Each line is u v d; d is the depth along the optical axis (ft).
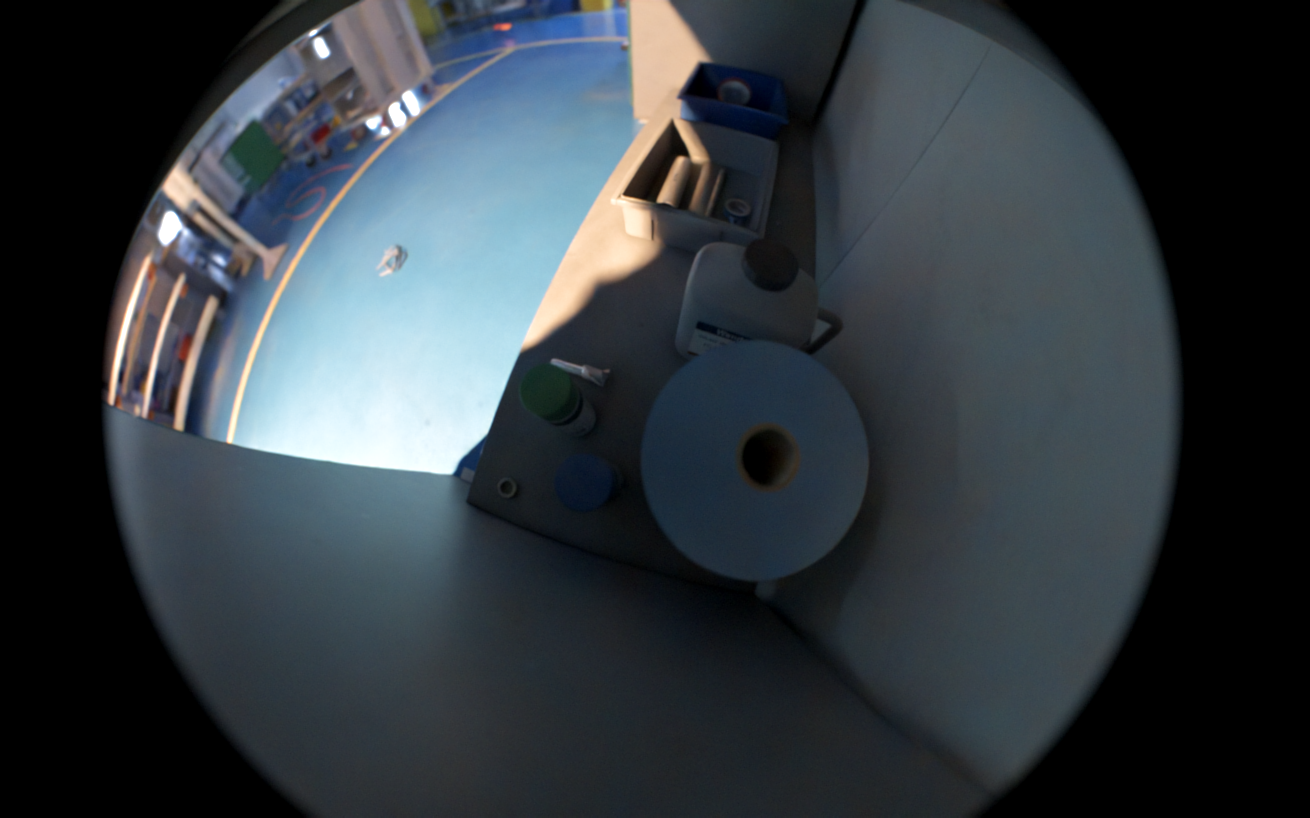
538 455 1.798
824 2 1.070
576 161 3.213
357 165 3.747
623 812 0.189
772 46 1.897
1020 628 0.238
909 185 1.089
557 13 6.671
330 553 0.532
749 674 0.696
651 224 1.945
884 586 0.828
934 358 0.915
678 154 2.412
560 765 0.270
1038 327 0.413
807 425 1.038
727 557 0.938
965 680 0.303
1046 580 0.231
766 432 1.110
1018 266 0.473
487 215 3.014
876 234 1.471
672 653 0.776
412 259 2.905
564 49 4.684
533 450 1.805
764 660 0.794
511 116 3.649
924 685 0.421
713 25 1.840
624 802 0.211
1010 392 0.521
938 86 0.600
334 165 3.962
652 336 1.970
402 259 2.916
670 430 1.039
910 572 0.736
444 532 1.127
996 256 0.571
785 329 1.256
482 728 0.296
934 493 0.766
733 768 0.306
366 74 2.446
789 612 1.370
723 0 1.471
